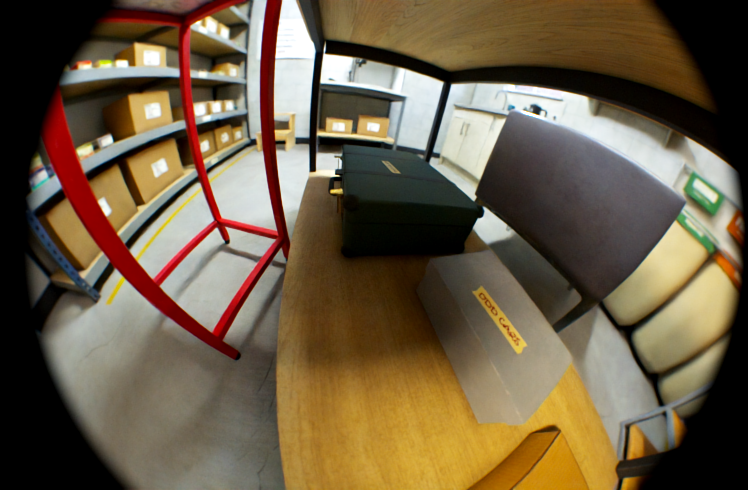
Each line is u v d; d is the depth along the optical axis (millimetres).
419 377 244
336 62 1555
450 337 271
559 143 379
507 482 75
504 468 103
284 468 102
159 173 585
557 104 1044
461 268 316
